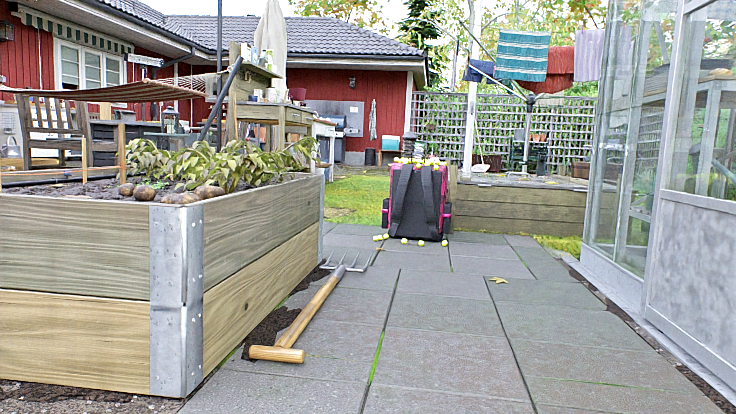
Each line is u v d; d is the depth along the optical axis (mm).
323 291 1613
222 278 1115
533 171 12209
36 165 4917
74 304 982
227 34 12970
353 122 12644
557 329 1466
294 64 12147
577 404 1035
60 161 5251
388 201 2786
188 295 958
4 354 1016
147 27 9268
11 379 1022
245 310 1277
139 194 1273
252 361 1160
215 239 1066
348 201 4431
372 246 2539
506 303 1691
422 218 2715
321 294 1581
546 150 11652
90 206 955
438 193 2679
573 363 1234
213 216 1048
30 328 1001
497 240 2870
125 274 962
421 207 2710
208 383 1049
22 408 933
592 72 4351
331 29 13269
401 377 1114
